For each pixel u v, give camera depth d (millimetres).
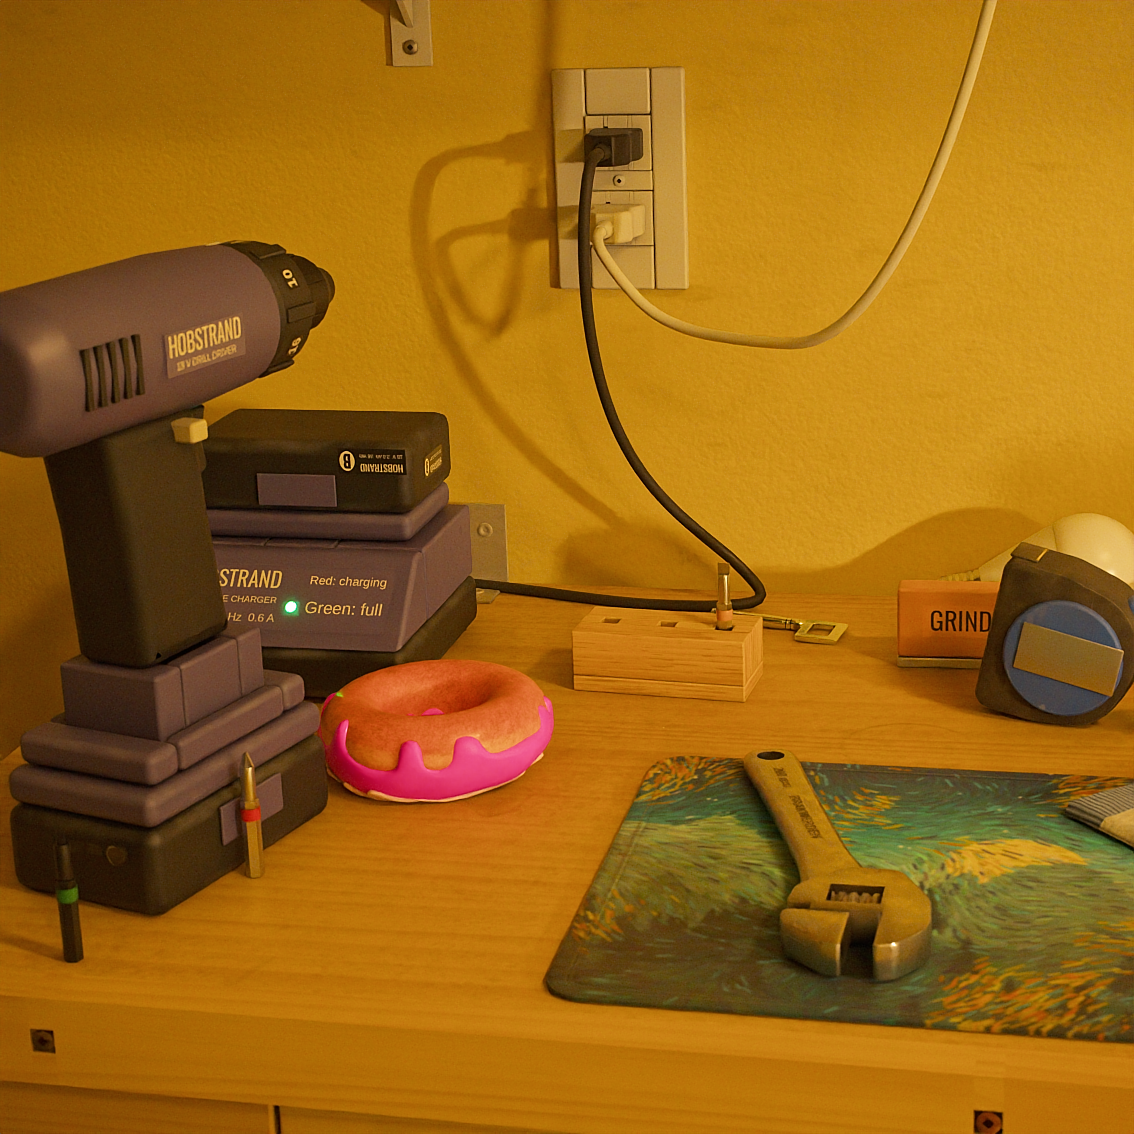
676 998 774
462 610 1146
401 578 1071
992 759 978
